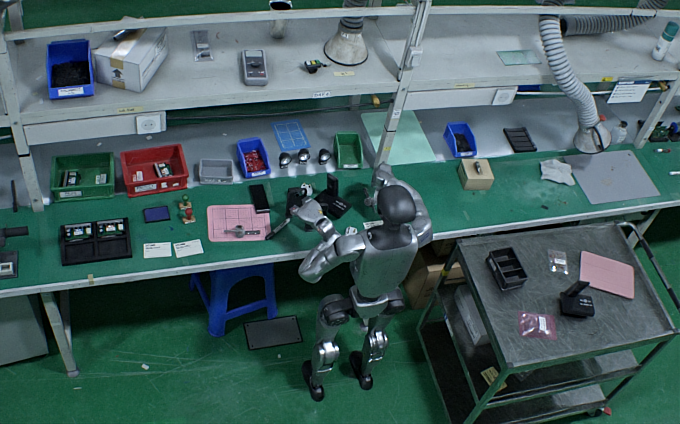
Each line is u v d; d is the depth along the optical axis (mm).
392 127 2800
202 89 2440
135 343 3224
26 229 2351
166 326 3304
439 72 2685
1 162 2768
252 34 2678
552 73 2690
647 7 2917
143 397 3062
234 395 3133
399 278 2507
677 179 3279
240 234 2663
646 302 2764
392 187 2262
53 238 2571
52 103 2304
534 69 2795
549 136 3329
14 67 2396
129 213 2694
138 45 2351
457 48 2805
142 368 3150
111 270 2520
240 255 2643
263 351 3294
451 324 2934
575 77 2684
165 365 3177
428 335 3281
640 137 3331
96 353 3161
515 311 2650
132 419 2989
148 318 3317
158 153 2840
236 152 2951
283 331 3376
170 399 3076
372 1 2784
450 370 3177
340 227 2793
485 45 2849
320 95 2566
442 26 2891
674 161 3362
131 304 3351
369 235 2358
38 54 2455
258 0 5084
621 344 2585
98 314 3290
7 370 3035
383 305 2652
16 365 3058
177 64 2509
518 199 3028
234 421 3054
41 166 2783
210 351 3255
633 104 3611
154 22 2142
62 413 2953
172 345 3246
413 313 3543
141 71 2328
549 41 2630
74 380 3060
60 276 2472
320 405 3160
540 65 2820
